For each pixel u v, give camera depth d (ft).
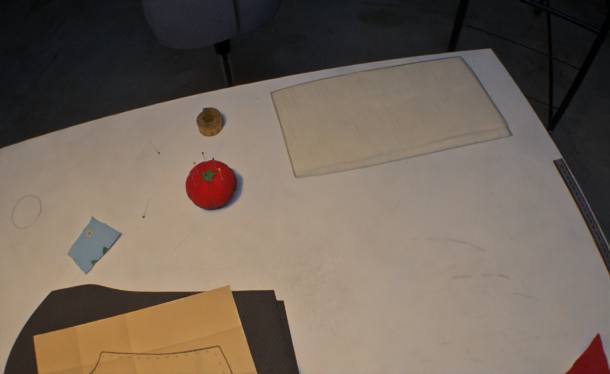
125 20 7.369
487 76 2.313
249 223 1.839
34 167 2.005
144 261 1.744
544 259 1.725
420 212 1.860
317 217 1.852
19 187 1.940
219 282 1.701
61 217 1.850
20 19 7.804
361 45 6.797
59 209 1.873
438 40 6.912
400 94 2.200
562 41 7.116
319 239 1.799
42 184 1.949
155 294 1.660
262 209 1.874
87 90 6.400
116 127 2.129
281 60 6.607
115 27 7.270
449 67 2.311
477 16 7.353
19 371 1.442
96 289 1.663
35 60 6.934
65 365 1.476
